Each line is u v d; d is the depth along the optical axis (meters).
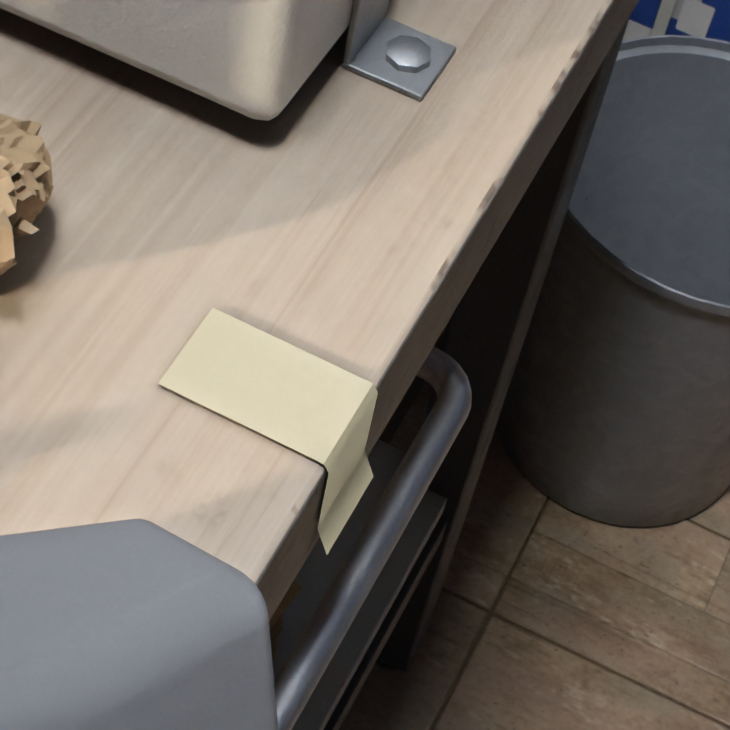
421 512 1.145
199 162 0.408
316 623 0.447
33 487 0.348
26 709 0.115
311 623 0.448
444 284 0.401
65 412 0.360
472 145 0.424
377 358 0.380
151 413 0.363
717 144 1.433
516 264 0.973
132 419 0.361
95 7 0.400
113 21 0.400
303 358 0.375
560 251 1.269
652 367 1.275
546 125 0.446
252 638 0.141
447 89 0.435
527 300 0.992
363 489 0.394
